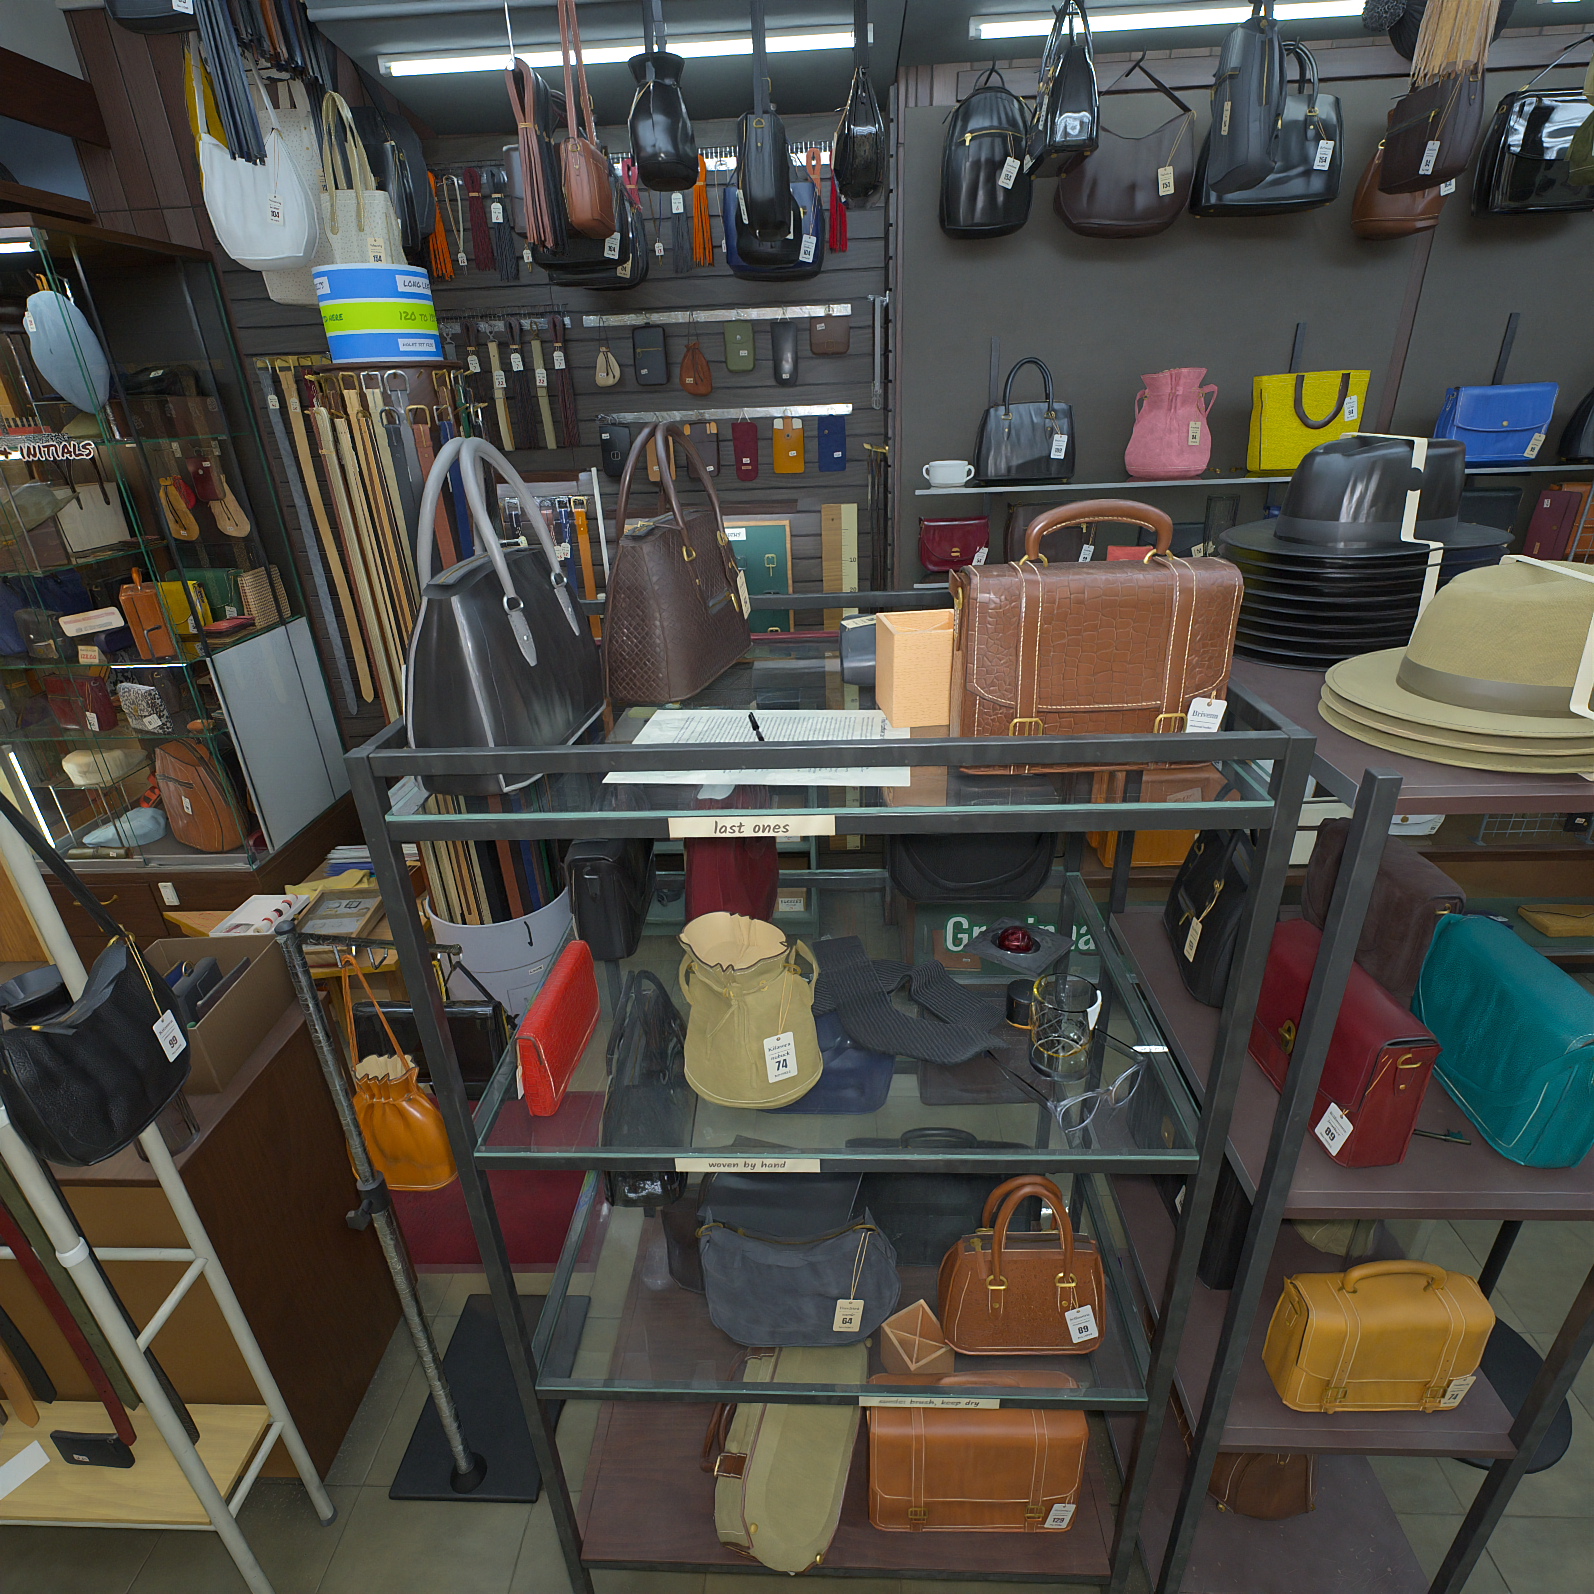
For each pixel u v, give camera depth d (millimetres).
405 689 799
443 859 2435
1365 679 925
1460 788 768
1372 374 2450
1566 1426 1649
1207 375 2468
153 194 2617
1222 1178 1266
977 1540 1334
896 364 2493
